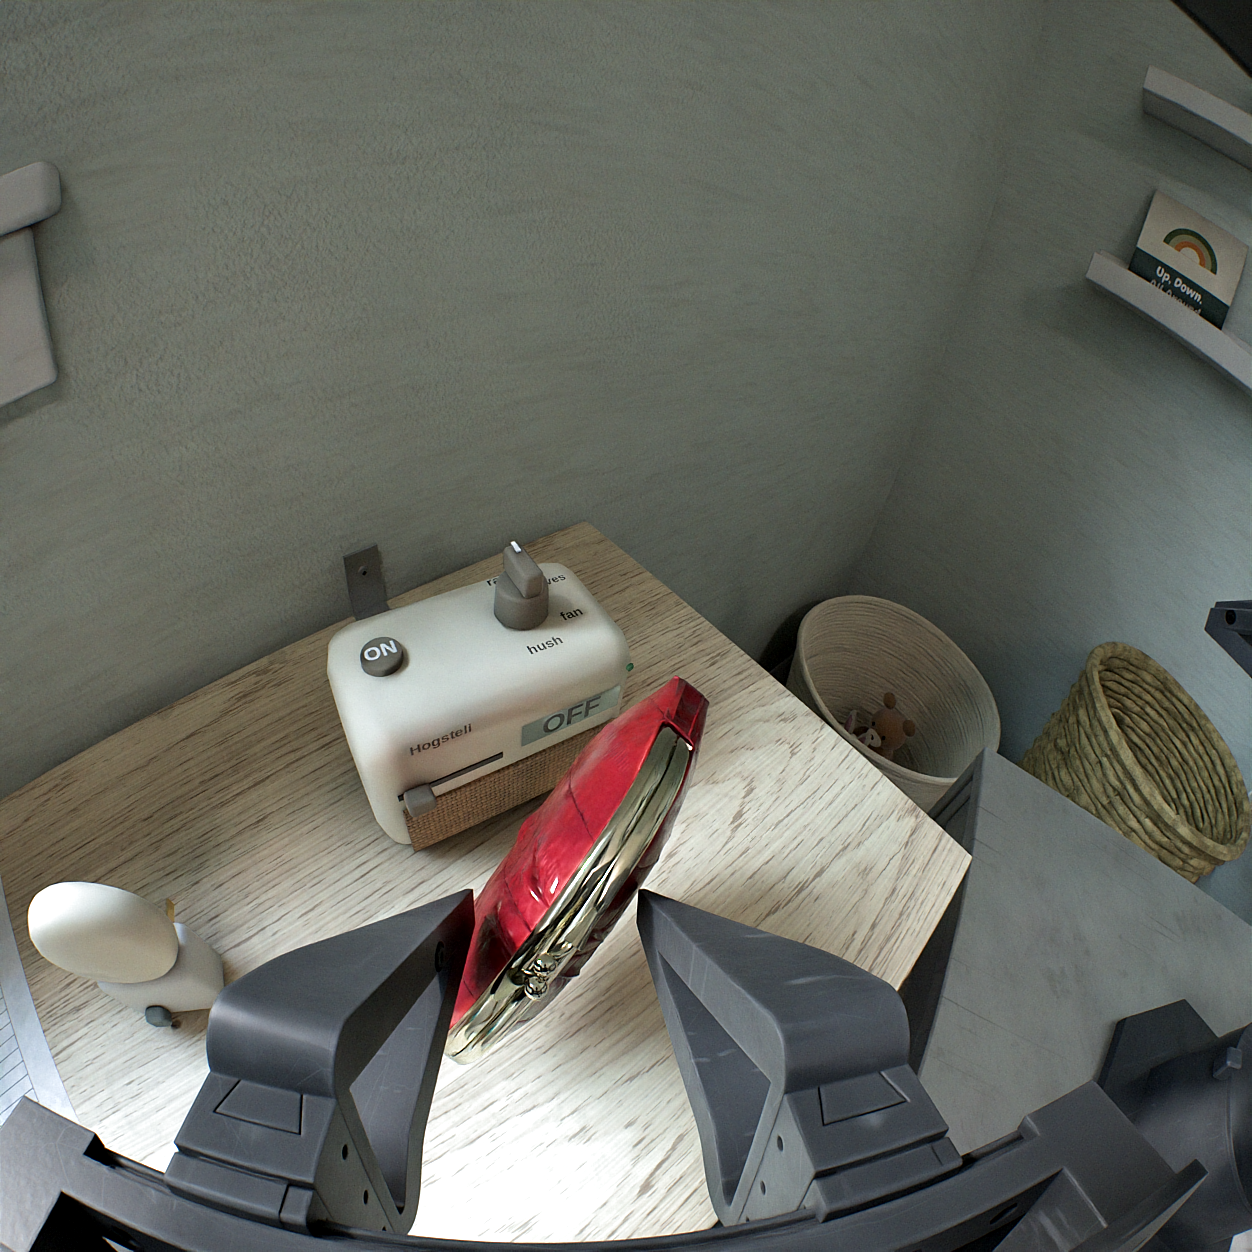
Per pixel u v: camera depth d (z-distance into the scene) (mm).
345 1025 58
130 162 124
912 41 337
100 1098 131
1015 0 353
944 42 357
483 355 322
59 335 143
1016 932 287
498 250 281
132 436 198
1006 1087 218
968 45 378
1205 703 673
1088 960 273
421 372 300
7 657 188
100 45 79
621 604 397
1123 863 330
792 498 755
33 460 161
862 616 1056
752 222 393
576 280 331
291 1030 54
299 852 238
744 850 282
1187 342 475
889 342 687
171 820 229
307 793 260
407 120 197
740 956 86
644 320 391
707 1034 98
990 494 903
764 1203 58
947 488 966
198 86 122
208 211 164
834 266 501
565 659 237
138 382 186
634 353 407
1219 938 280
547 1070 197
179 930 164
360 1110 75
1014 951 278
